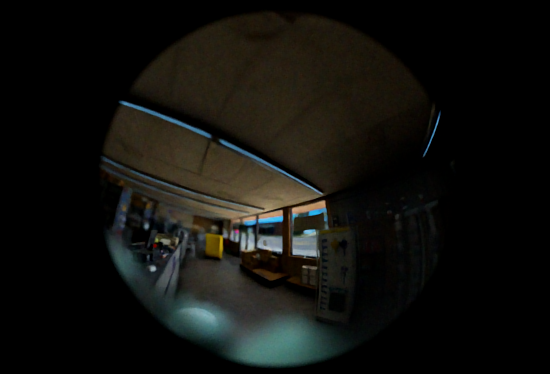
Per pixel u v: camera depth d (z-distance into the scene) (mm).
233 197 2987
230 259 4683
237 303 1326
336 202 2481
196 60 292
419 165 999
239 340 70
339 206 2387
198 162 1449
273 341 67
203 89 530
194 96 561
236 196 2899
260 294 1811
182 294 1003
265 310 1214
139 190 2822
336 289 939
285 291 1991
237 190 2499
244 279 2590
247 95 659
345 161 68
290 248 3149
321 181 2023
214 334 62
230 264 3883
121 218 1074
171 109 585
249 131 1015
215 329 74
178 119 675
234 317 901
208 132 909
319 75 484
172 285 848
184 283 1406
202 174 1793
